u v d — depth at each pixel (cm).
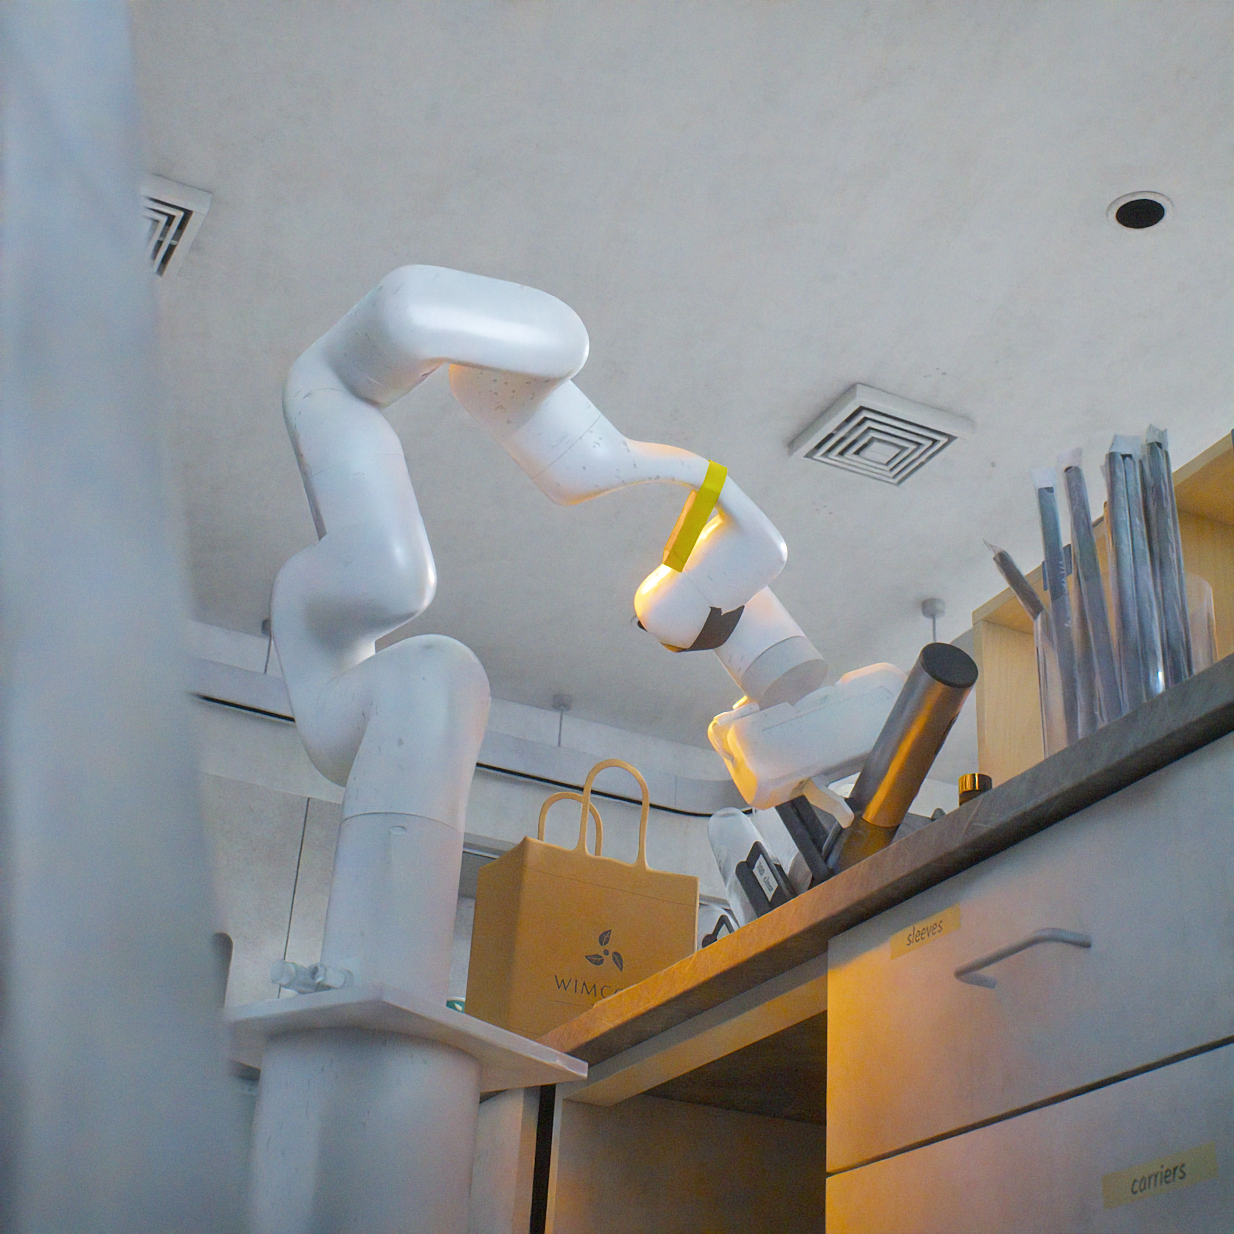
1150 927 113.8
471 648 560.1
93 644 21.5
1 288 24.6
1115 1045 113.3
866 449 449.8
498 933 217.2
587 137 374.8
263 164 387.1
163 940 19.4
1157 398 435.6
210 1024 19.2
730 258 403.1
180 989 19.1
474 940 221.3
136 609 22.5
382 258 410.2
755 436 458.3
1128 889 116.7
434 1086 131.7
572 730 592.4
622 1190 184.8
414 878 141.8
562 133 374.2
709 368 436.4
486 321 159.8
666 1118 190.5
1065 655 139.3
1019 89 356.5
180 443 476.7
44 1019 17.4
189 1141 17.9
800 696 176.1
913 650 564.8
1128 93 355.5
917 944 135.7
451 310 158.3
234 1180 18.1
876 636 538.9
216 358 445.0
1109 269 398.5
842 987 143.0
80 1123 16.9
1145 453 449.8
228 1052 19.2
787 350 428.9
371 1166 127.0
